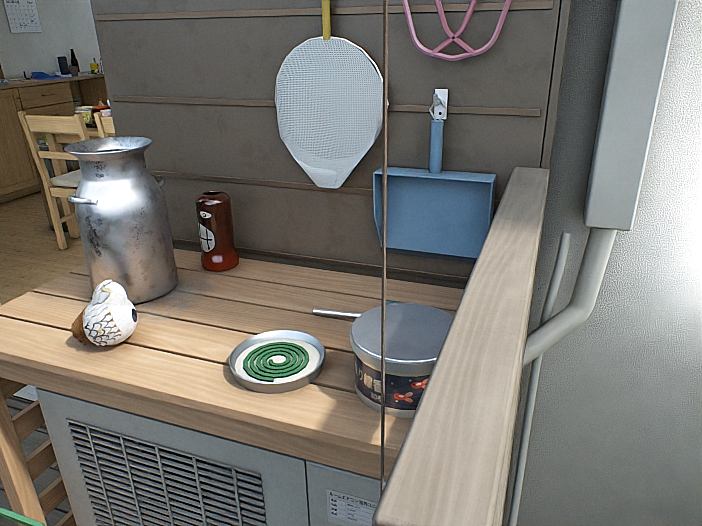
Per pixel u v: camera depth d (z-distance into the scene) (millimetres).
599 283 1103
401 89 1027
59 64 5230
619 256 1127
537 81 940
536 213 741
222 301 1076
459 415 363
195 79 1173
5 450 1075
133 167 1001
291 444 781
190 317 1019
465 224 1068
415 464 324
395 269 1176
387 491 306
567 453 1352
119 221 992
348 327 975
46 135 3462
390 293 1095
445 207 1069
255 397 796
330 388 813
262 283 1148
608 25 979
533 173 935
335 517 918
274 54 1089
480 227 1060
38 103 4666
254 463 939
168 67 1185
